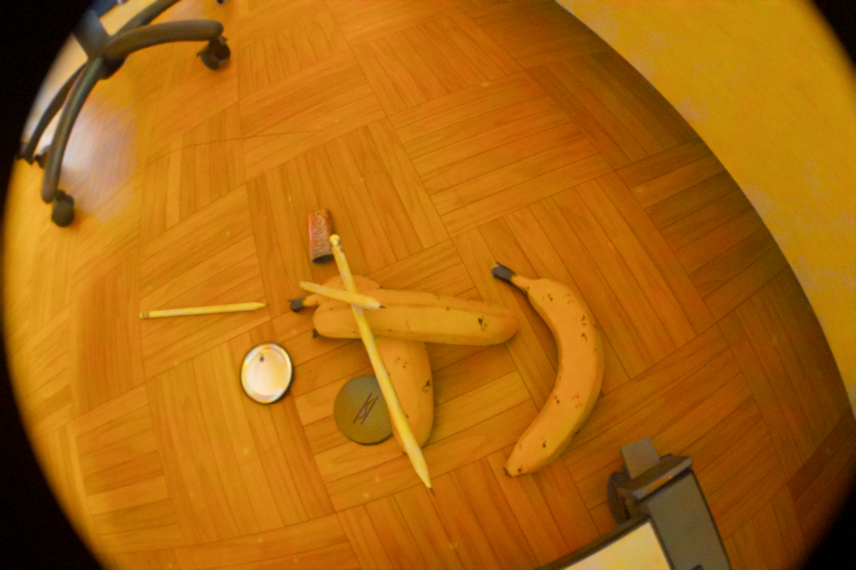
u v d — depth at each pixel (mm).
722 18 139
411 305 259
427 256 363
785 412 266
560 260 350
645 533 159
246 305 352
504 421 300
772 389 278
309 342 340
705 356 301
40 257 447
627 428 287
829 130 108
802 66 106
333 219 389
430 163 406
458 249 363
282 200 407
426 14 537
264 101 487
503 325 290
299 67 511
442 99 445
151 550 257
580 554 161
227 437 309
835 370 269
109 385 336
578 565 157
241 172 434
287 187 414
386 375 228
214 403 322
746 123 162
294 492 287
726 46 147
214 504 282
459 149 410
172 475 293
